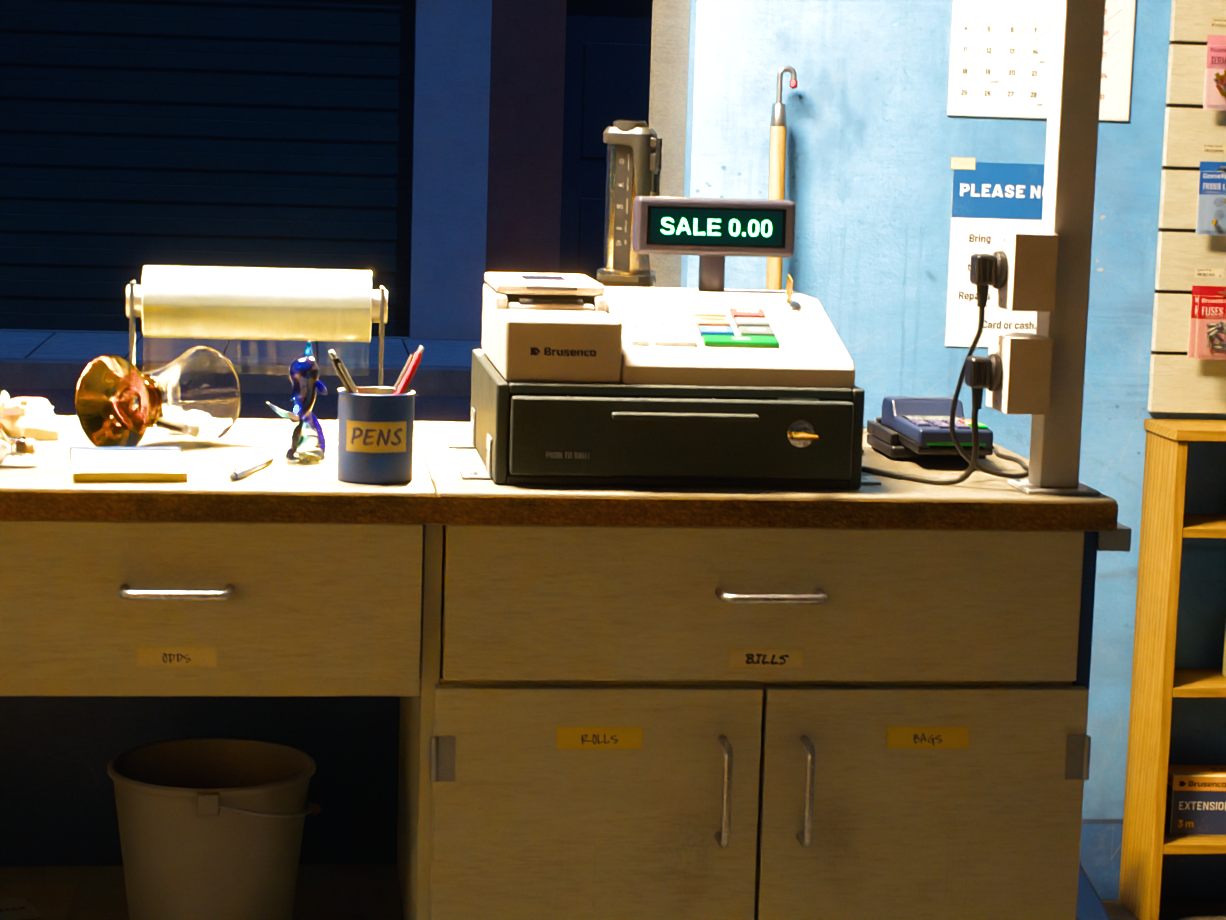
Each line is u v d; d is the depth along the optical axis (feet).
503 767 7.664
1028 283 7.696
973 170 12.888
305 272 8.887
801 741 7.746
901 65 12.773
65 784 9.099
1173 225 13.006
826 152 12.785
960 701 7.825
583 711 7.673
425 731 7.678
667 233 8.437
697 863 7.786
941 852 7.885
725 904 7.816
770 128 12.731
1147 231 13.060
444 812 7.660
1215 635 13.414
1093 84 7.694
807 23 12.682
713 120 12.688
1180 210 12.999
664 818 7.753
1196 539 13.326
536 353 7.617
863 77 12.757
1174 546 12.797
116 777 7.945
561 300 8.051
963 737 7.841
